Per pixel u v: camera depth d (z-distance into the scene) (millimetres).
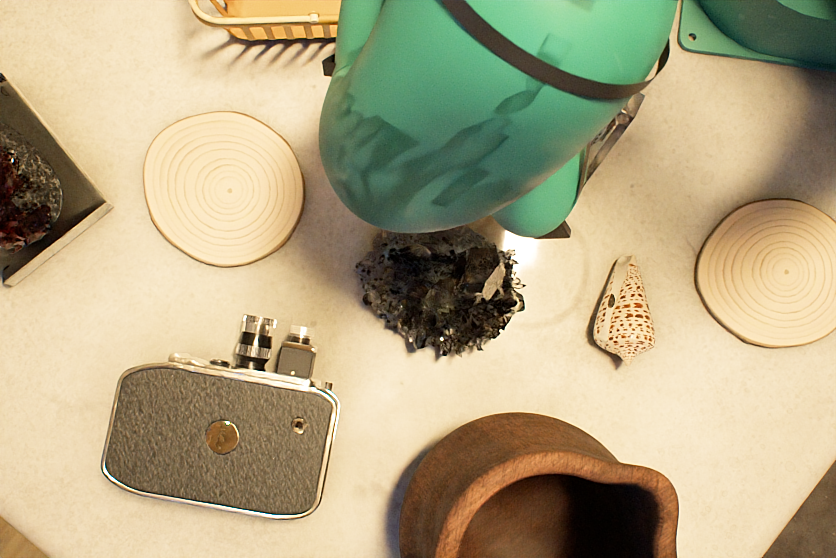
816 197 645
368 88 316
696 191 642
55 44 634
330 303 625
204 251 619
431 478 524
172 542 607
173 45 637
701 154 645
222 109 634
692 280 636
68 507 606
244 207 623
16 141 579
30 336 615
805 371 634
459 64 281
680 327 633
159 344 618
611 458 489
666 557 442
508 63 273
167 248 624
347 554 611
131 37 636
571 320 631
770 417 630
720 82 650
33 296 618
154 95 633
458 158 320
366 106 321
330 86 379
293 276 626
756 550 623
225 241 620
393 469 617
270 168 626
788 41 620
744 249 634
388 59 301
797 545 1469
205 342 620
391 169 342
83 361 615
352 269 628
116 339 617
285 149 627
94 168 627
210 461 573
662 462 624
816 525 1473
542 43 268
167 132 625
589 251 635
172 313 620
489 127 297
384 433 619
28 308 617
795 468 627
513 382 625
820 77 653
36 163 583
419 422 620
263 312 623
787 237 635
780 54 643
